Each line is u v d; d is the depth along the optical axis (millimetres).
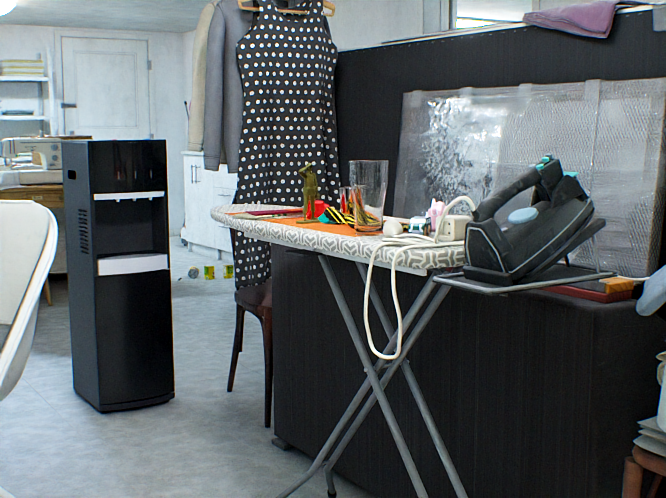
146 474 2736
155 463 2827
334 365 2622
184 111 8769
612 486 1847
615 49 2308
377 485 2481
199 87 3235
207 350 4273
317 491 2602
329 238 1869
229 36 3115
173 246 8070
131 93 8460
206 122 3117
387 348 1974
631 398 1848
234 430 3135
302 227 2041
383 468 2447
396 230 1798
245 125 3075
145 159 3272
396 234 1781
